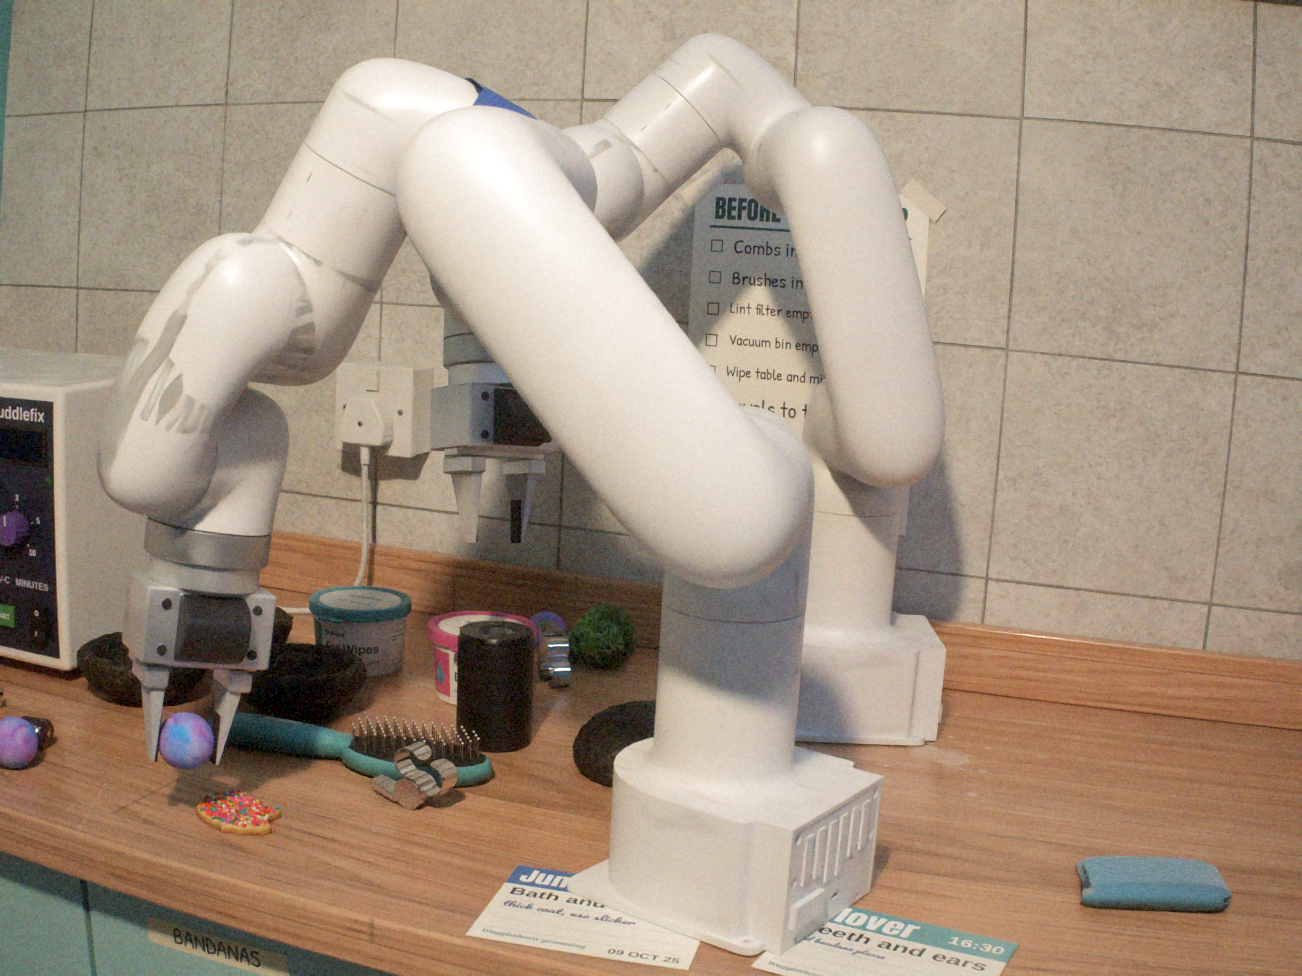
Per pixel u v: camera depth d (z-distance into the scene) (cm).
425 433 138.1
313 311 77.8
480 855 85.6
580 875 82.2
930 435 99.0
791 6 122.2
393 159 76.2
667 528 66.6
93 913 88.1
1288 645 115.4
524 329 65.9
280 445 83.6
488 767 97.2
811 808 76.2
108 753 96.5
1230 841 90.6
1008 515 122.3
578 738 101.5
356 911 76.8
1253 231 111.9
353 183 76.3
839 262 95.6
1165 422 116.7
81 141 149.4
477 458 102.8
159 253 147.6
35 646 109.8
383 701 113.2
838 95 122.0
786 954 74.5
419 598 140.3
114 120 147.5
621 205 99.8
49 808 85.9
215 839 84.3
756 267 126.4
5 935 91.7
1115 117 114.4
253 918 79.0
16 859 90.0
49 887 89.2
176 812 87.7
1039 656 121.1
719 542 66.3
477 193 65.4
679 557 67.3
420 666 123.2
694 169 105.2
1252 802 97.8
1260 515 114.9
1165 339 115.7
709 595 76.4
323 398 143.0
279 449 83.6
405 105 75.5
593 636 123.8
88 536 110.7
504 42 131.5
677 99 102.0
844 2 120.6
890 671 108.3
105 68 147.2
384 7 135.0
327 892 78.7
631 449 65.8
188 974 86.0
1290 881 83.8
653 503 66.3
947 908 80.9
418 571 139.9
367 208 77.0
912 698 108.8
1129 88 113.6
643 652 131.6
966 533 123.7
